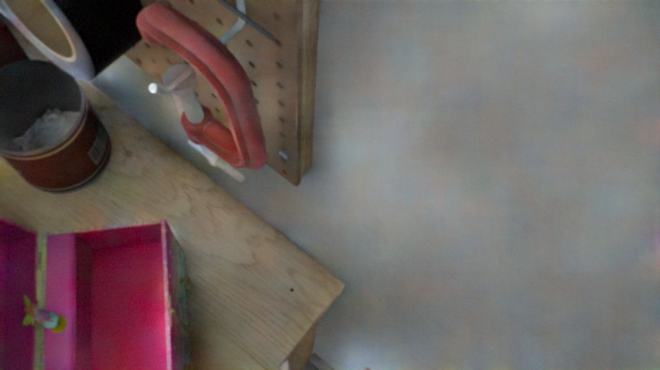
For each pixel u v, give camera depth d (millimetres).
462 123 380
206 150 525
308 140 541
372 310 879
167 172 909
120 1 420
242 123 409
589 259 403
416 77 375
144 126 934
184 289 829
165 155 919
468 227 482
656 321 407
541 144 346
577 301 457
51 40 474
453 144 405
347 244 722
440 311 682
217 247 872
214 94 554
